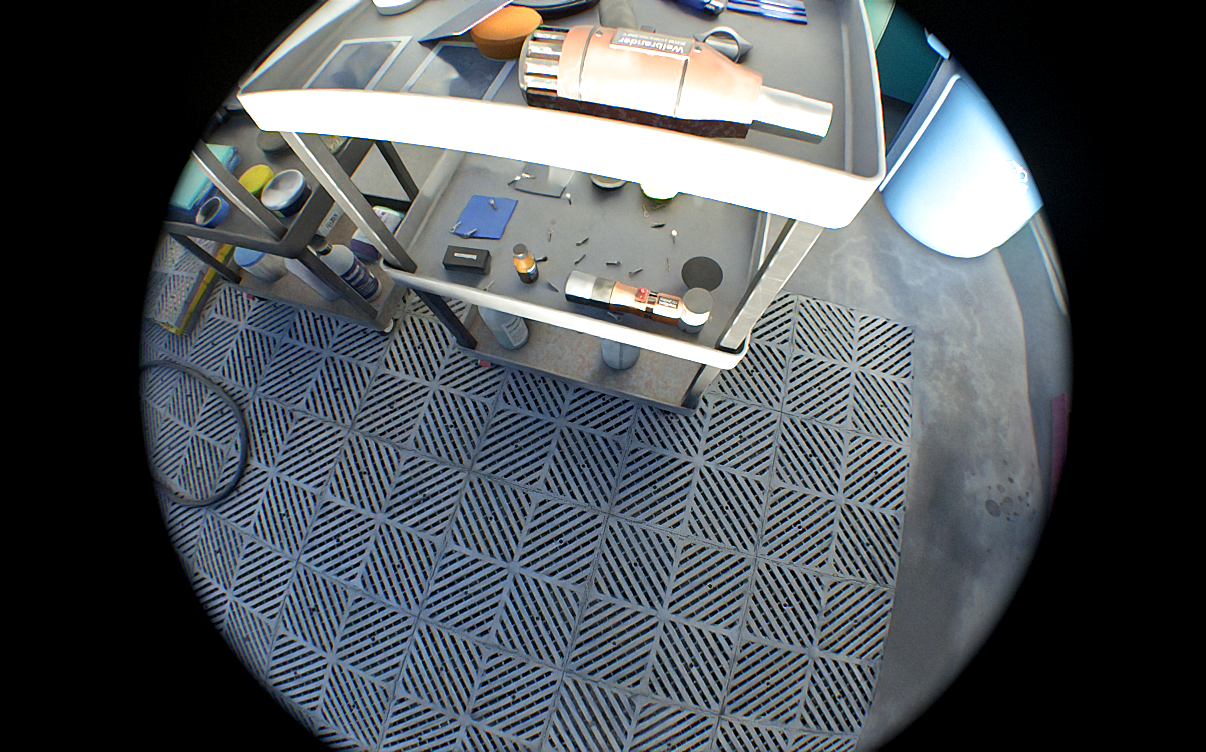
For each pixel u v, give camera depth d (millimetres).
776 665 929
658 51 287
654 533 1045
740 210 783
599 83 304
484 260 727
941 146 1058
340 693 913
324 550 1040
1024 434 1092
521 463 1111
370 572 1047
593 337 1103
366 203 580
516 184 814
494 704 913
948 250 1277
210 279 1310
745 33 418
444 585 1010
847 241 1329
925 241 1301
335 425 1156
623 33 295
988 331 1210
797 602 978
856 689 896
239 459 1124
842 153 353
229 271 1148
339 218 1266
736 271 737
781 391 1161
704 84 290
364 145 860
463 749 874
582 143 329
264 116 380
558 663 945
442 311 885
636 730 889
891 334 1213
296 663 934
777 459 1100
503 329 976
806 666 924
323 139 862
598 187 797
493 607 1018
